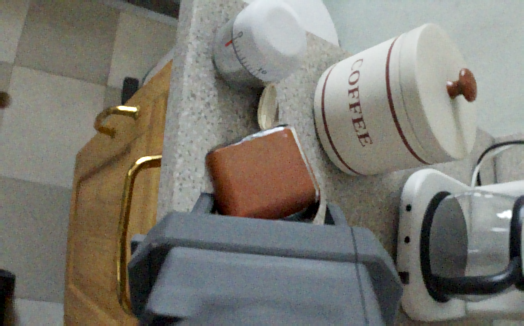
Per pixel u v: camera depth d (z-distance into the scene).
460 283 0.353
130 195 0.390
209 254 0.154
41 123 1.050
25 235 0.990
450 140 0.318
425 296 0.434
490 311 0.457
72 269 0.862
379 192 0.448
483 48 0.730
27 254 0.986
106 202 0.631
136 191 0.495
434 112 0.307
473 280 0.343
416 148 0.326
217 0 0.348
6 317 0.920
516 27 0.662
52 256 1.029
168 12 1.329
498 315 0.447
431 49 0.319
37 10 1.059
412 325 0.465
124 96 1.165
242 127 0.349
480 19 0.738
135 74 1.239
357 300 0.134
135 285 0.165
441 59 0.328
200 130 0.324
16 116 1.006
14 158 0.993
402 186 0.476
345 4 1.109
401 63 0.312
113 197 0.595
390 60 0.325
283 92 0.380
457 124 0.330
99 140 0.748
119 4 1.221
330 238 0.167
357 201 0.424
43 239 1.020
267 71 0.307
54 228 1.043
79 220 0.836
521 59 0.652
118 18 1.220
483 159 0.638
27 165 1.015
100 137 0.743
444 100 0.320
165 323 0.122
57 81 1.088
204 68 0.333
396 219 0.462
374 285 0.160
